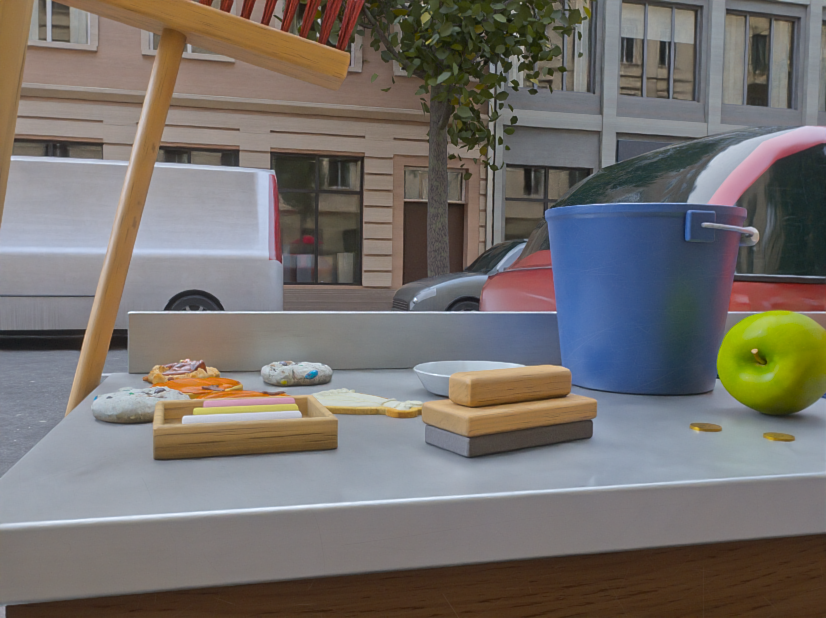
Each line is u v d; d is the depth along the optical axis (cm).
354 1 81.7
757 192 198.2
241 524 37.8
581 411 54.1
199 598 39.5
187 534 37.2
